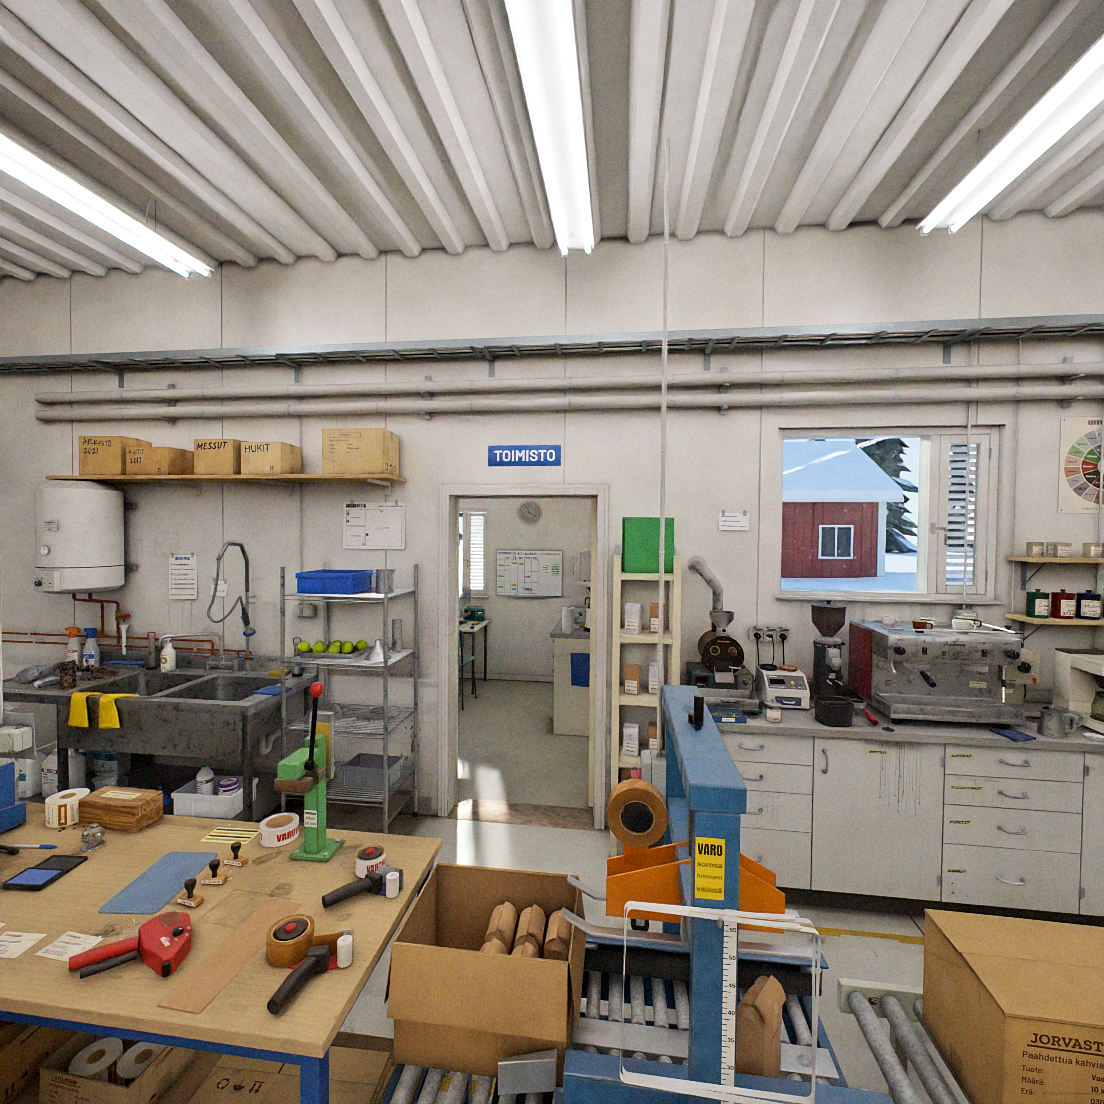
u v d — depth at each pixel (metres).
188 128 2.353
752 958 1.435
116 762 3.544
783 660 3.113
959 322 2.827
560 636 4.910
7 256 3.577
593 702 3.597
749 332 2.967
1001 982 1.140
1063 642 3.006
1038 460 3.001
